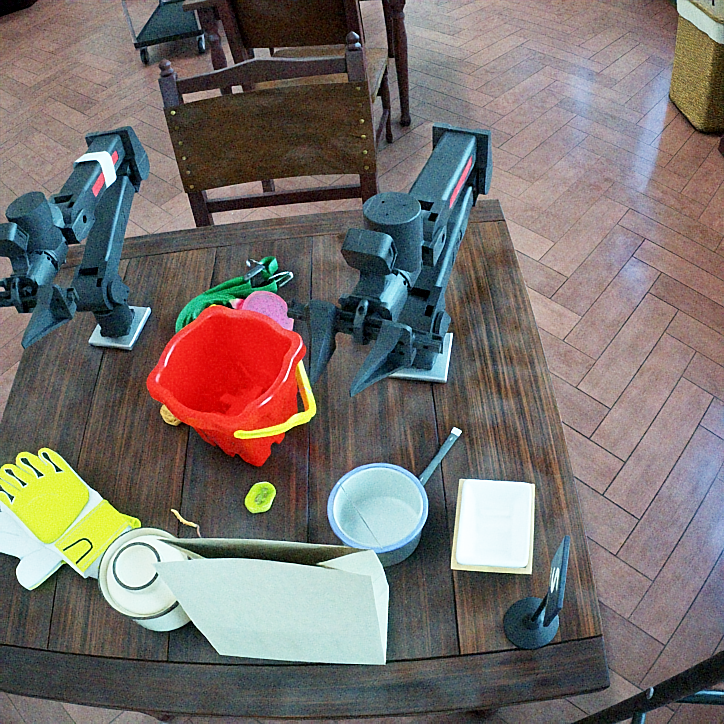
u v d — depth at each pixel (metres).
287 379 0.792
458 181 0.833
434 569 0.770
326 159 1.432
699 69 2.377
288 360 0.804
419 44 3.299
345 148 1.404
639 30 3.332
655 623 1.329
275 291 1.094
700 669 0.475
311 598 0.581
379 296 0.667
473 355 0.974
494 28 3.390
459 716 1.266
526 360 0.956
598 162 2.460
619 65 3.020
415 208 0.671
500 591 0.740
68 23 4.521
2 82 3.906
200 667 0.714
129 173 1.071
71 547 0.781
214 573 0.568
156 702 0.685
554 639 0.690
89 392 1.010
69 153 2.991
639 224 2.201
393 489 0.815
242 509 0.852
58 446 0.947
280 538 0.820
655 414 1.700
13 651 0.732
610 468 1.616
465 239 1.138
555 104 2.775
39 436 0.963
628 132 2.592
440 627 0.721
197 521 0.846
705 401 1.700
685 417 1.678
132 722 1.310
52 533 0.792
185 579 0.576
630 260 2.089
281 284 1.095
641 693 0.629
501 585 0.745
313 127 1.380
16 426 0.981
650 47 3.169
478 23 3.451
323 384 0.971
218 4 1.811
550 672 0.664
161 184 2.668
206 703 0.683
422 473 0.852
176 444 0.929
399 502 0.833
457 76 3.012
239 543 0.582
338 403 0.946
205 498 0.868
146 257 1.206
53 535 0.790
